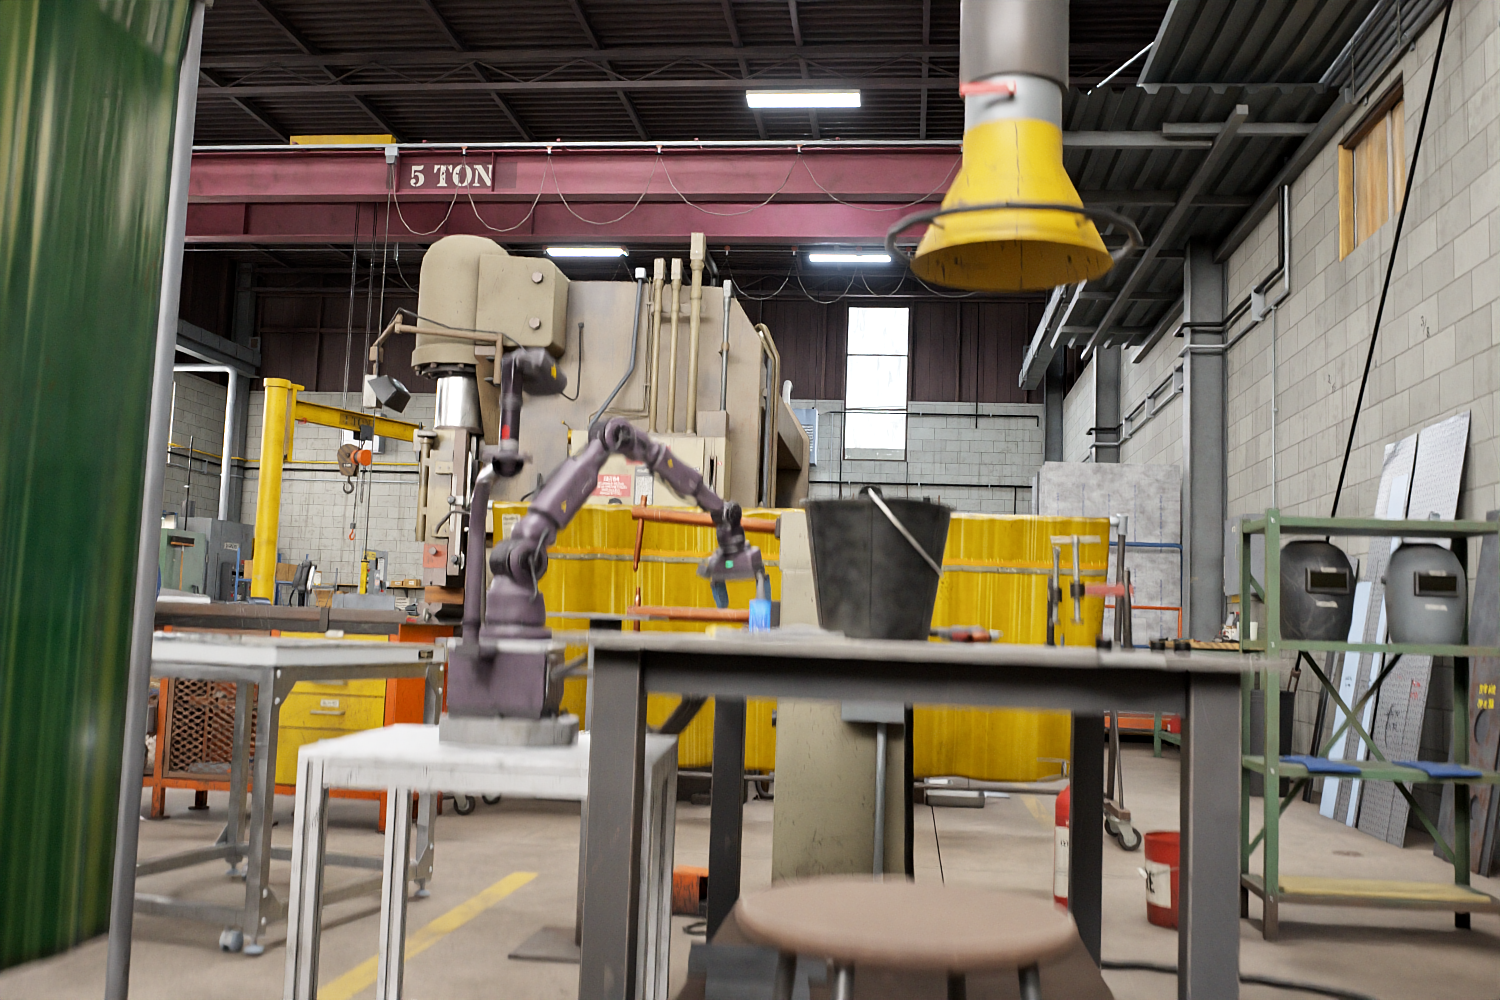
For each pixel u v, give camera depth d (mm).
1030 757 6124
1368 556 7267
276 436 13651
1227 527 10083
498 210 16712
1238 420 10680
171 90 1788
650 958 2554
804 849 4085
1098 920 3096
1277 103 8312
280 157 15381
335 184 15272
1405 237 7093
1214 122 8778
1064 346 23690
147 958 3366
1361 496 7704
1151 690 1909
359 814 5982
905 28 14497
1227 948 1834
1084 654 1831
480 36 15053
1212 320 11271
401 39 15196
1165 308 13711
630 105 16822
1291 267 9261
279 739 5566
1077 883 3110
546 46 15328
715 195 14708
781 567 4297
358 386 25072
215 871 4534
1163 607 11620
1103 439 16900
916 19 14293
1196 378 11239
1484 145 6108
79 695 1614
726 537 2673
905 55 14674
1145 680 1911
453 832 5585
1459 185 6388
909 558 2555
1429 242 6755
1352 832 6542
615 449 2489
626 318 7180
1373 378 7548
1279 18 7539
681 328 7141
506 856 5065
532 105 17092
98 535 1648
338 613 5588
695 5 14178
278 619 5619
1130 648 2491
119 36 1665
